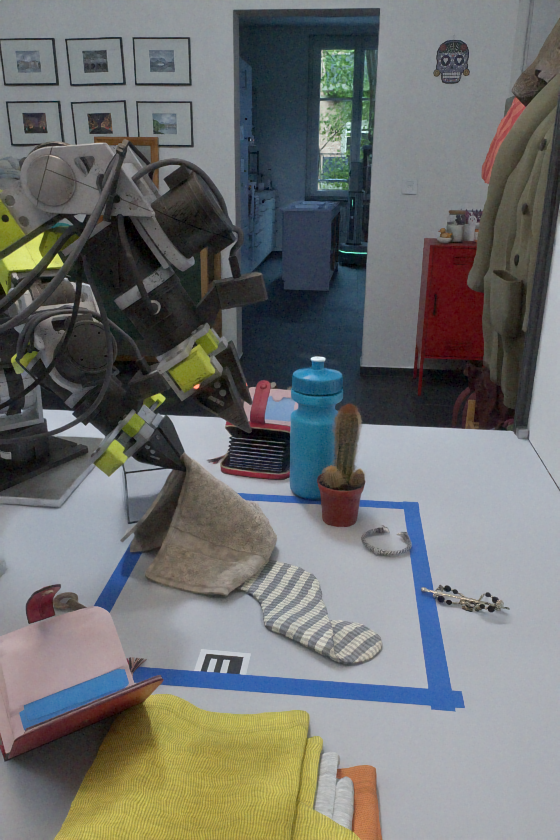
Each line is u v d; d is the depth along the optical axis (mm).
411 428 1269
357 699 629
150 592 781
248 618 739
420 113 3872
